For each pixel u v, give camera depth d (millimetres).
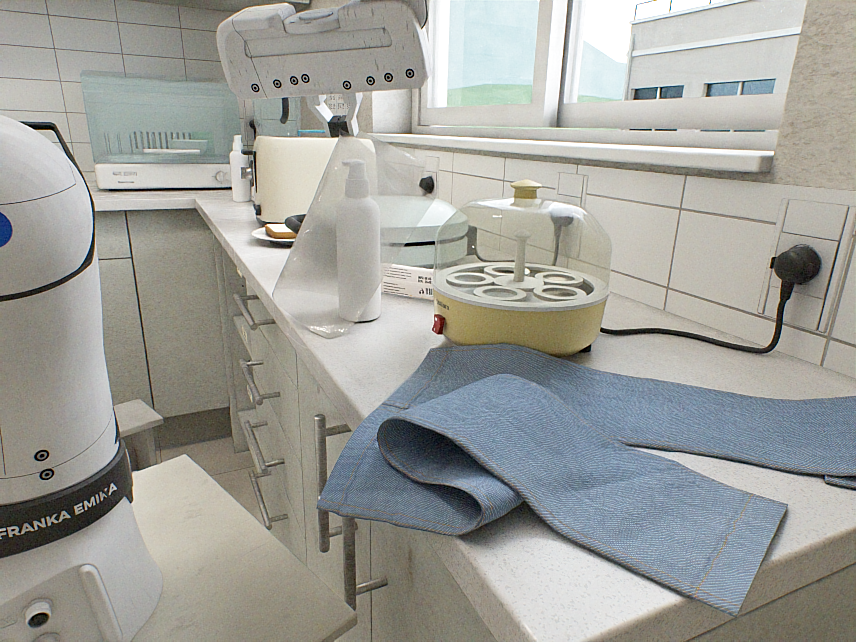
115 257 1731
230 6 2069
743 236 644
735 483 386
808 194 577
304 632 466
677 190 715
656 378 546
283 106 1497
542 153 922
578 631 269
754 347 613
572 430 413
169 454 2004
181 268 1819
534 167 968
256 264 948
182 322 1869
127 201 1666
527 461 368
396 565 555
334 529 656
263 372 1184
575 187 879
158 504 617
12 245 291
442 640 471
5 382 361
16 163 291
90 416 415
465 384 516
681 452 421
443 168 1260
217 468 1928
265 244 1106
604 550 316
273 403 1114
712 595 288
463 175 1185
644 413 469
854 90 537
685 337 657
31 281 307
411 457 394
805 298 589
